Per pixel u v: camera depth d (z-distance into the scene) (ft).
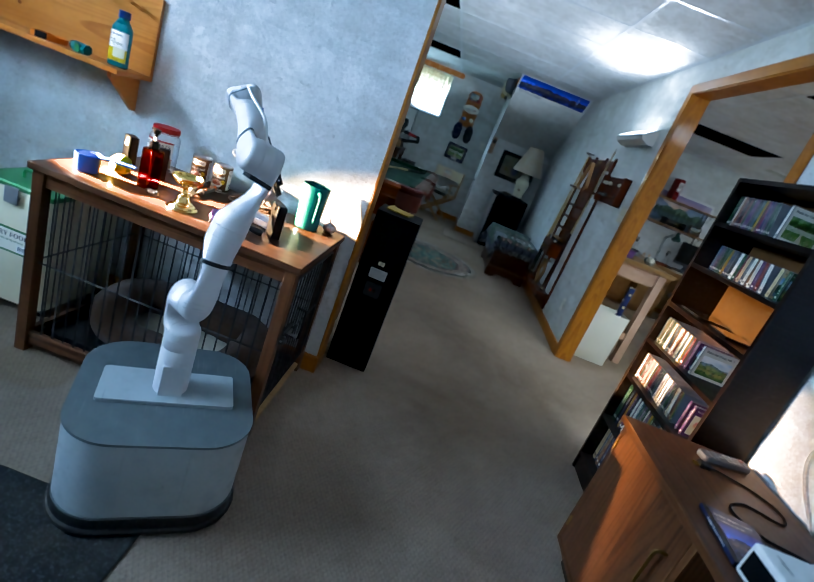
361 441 6.302
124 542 3.957
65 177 4.820
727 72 9.126
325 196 6.061
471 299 14.216
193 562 4.034
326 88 6.184
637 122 13.005
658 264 21.967
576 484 7.250
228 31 6.117
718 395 5.111
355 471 5.746
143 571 3.822
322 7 5.912
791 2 6.788
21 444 4.448
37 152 6.884
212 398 4.454
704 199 22.672
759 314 5.843
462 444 7.102
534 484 6.850
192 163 6.220
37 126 6.771
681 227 22.771
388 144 6.301
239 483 4.955
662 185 10.796
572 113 20.009
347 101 6.202
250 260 4.933
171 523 4.130
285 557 4.385
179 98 6.433
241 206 3.923
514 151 23.011
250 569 4.160
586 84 16.676
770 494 4.669
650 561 3.991
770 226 5.474
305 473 5.420
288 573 4.255
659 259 23.714
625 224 11.134
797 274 5.026
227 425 4.251
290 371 6.925
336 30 5.970
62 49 5.737
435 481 6.117
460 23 15.265
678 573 3.655
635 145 12.120
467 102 25.402
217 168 6.178
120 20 5.786
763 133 13.919
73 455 3.643
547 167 23.053
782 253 5.855
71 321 6.095
